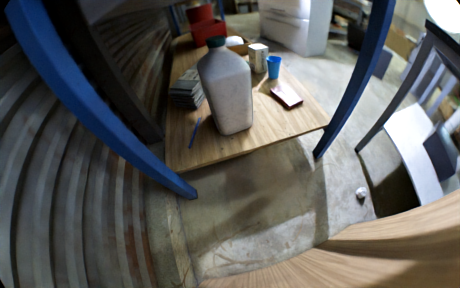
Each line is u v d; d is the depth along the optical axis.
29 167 0.070
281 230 0.478
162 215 0.447
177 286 0.306
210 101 0.360
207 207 0.565
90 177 0.251
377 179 0.479
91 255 0.153
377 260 0.109
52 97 0.127
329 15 0.749
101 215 0.231
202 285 0.332
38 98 0.092
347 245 0.257
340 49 1.253
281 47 1.251
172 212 0.492
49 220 0.084
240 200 0.563
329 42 1.378
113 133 0.196
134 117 0.468
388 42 1.656
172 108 0.605
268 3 0.988
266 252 0.442
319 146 0.551
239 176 0.617
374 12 0.100
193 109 0.577
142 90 0.632
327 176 0.553
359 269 0.125
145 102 0.686
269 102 0.542
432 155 0.213
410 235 0.082
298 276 0.236
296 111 0.503
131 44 0.518
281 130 0.468
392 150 0.526
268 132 0.471
